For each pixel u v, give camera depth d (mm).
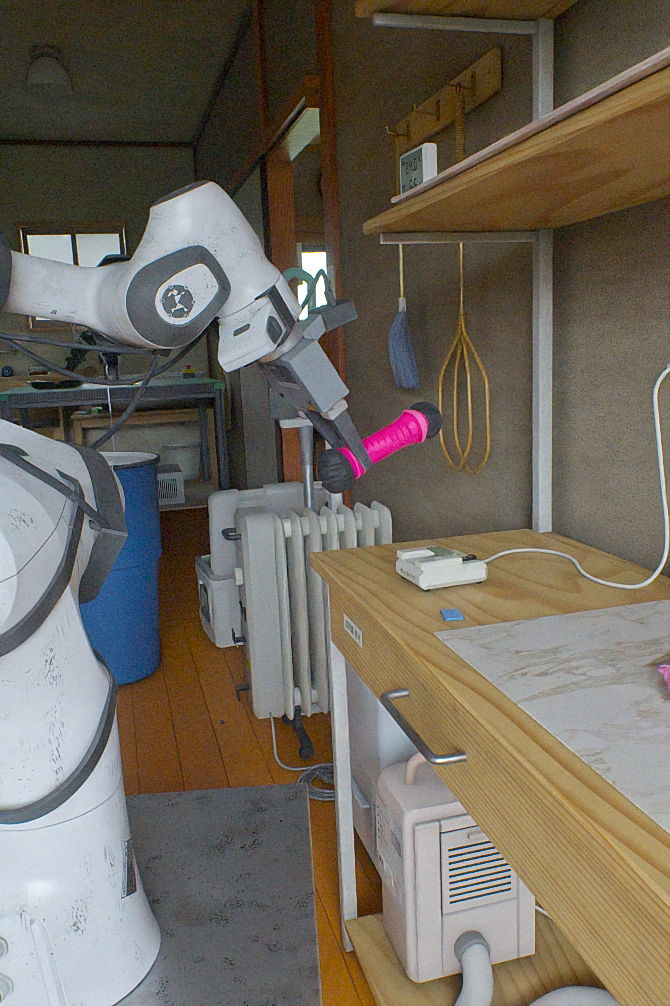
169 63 3997
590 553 1224
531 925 1267
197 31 3615
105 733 573
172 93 4461
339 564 1226
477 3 1157
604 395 1228
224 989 590
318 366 918
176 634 3043
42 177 5336
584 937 608
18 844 552
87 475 590
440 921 1222
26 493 494
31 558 474
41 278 869
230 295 871
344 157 2359
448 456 1703
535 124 721
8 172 5280
